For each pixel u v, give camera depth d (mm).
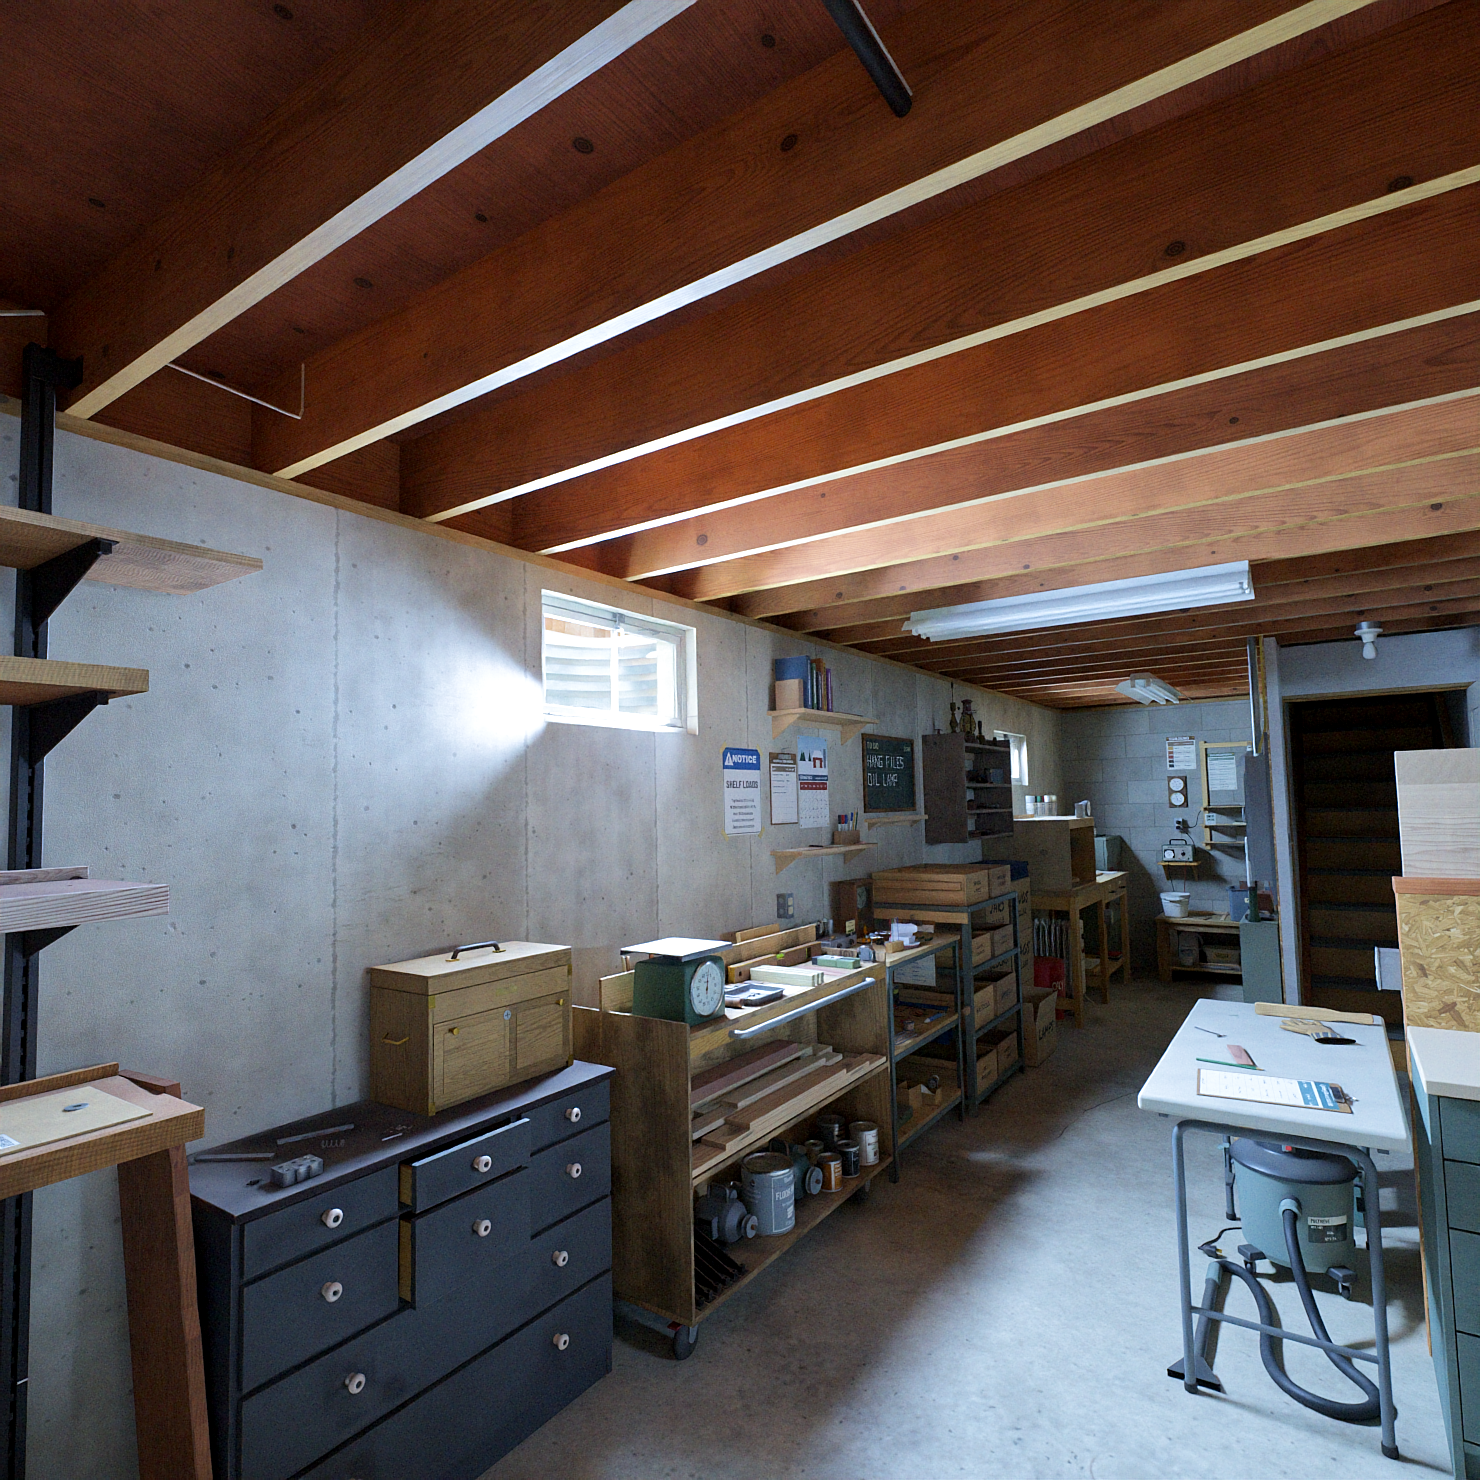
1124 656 5131
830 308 1661
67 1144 1316
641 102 1276
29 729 1593
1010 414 1867
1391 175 1170
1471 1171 1848
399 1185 1816
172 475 1857
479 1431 1917
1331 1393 2139
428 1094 1995
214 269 1358
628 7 870
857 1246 2900
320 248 1230
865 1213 3132
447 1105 2049
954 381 1942
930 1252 2851
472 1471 1922
